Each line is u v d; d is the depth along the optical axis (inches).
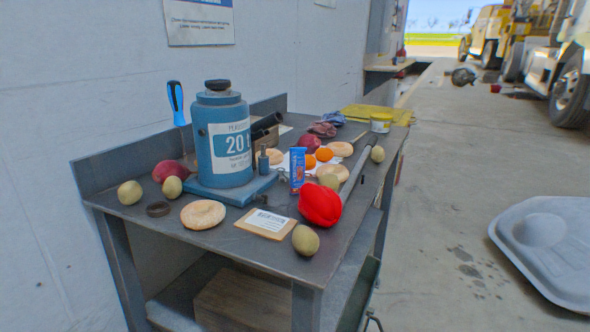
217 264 40.41
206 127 24.06
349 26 84.67
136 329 32.06
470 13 546.37
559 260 56.30
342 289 36.79
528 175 110.47
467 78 296.72
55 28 23.11
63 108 24.61
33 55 22.23
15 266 23.79
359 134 42.93
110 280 31.61
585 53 144.87
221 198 25.52
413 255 69.03
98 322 31.33
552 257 57.45
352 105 88.76
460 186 101.42
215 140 24.40
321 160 33.95
